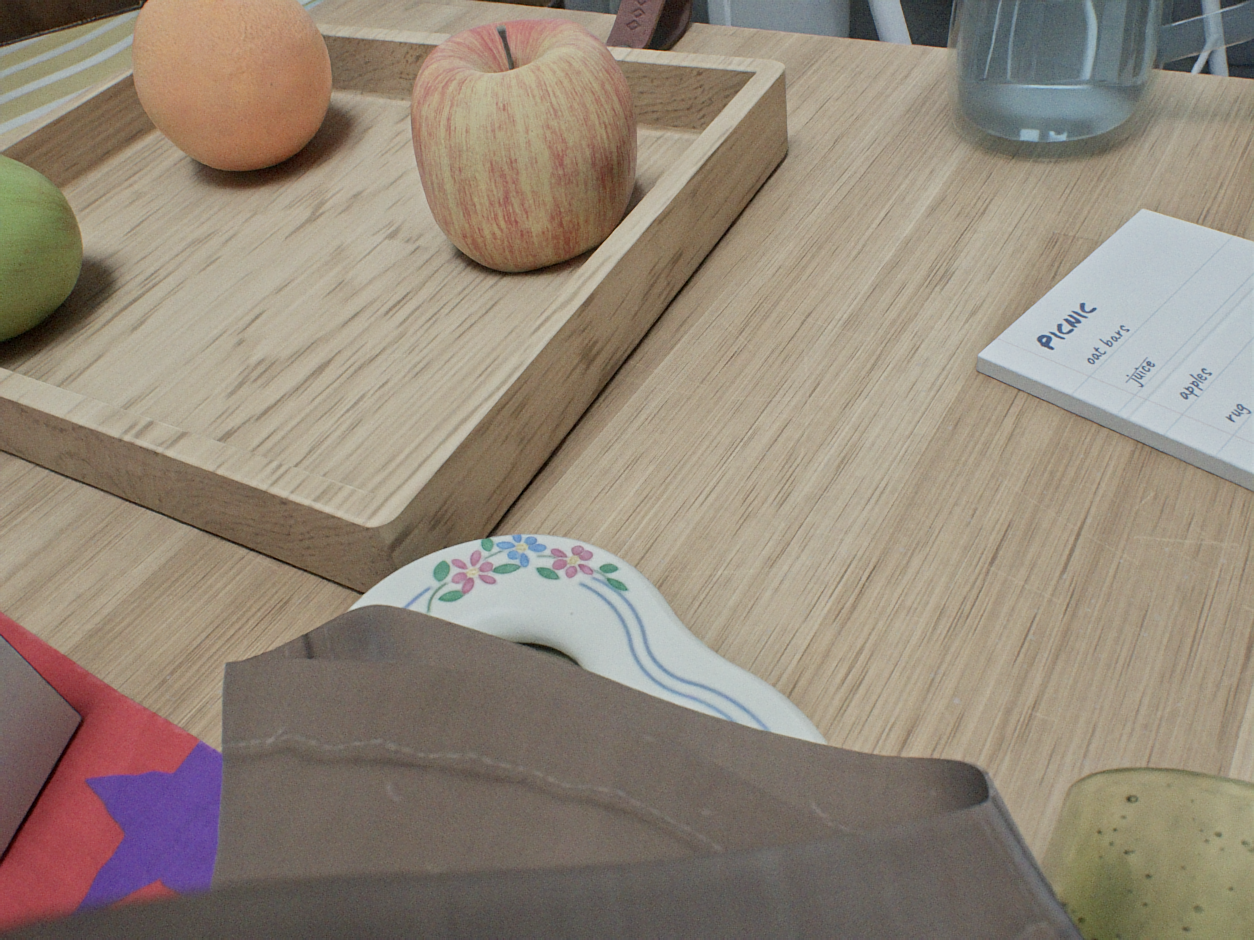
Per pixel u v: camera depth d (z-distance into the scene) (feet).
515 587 0.722
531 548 0.745
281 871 0.513
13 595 0.920
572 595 0.709
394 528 0.762
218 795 0.739
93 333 1.176
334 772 0.549
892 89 1.346
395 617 0.608
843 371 0.967
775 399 0.954
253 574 0.894
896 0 1.556
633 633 0.680
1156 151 1.151
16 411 0.957
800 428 0.921
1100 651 0.718
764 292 1.073
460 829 0.515
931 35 8.166
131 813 0.739
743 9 6.841
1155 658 0.708
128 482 0.942
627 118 1.060
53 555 0.949
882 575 0.793
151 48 1.248
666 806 0.532
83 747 0.787
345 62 1.501
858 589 0.787
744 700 0.632
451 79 1.013
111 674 0.838
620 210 1.110
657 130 1.312
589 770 0.540
